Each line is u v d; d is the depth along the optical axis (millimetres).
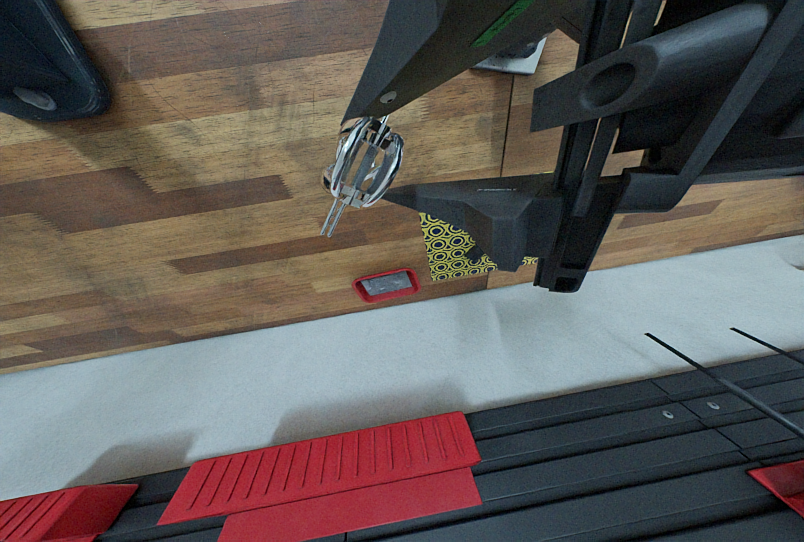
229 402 353
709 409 235
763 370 263
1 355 434
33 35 169
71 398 409
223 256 347
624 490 191
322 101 231
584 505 186
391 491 209
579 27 147
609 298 449
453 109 252
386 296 450
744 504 178
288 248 353
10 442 344
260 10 184
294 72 213
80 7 171
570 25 148
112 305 385
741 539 161
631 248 477
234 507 168
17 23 164
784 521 165
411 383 338
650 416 237
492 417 258
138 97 210
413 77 60
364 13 193
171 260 339
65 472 291
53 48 174
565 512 184
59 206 265
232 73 207
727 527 166
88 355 472
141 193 268
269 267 375
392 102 73
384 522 192
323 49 205
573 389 295
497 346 378
